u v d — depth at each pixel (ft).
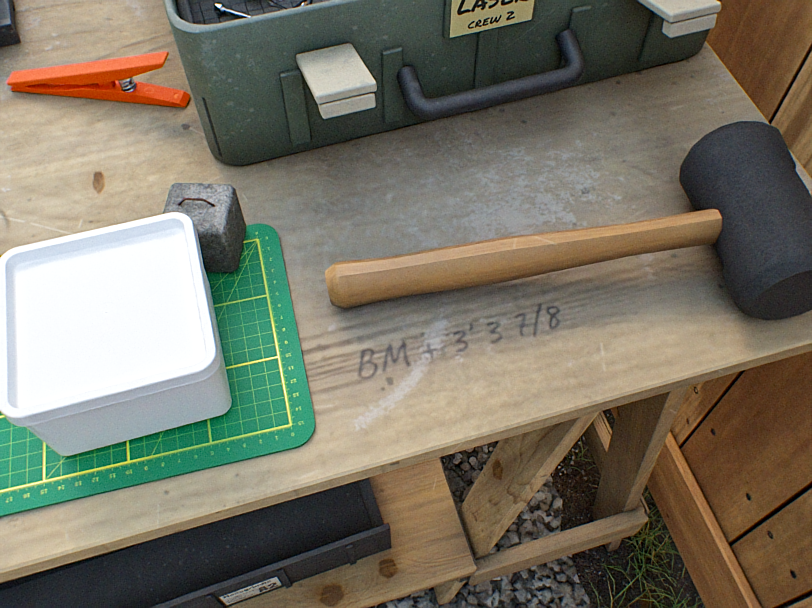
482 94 1.825
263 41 1.649
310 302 1.725
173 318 1.441
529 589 3.812
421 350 1.659
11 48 2.191
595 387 1.612
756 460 2.966
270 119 1.836
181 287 1.479
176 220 1.542
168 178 1.925
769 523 2.982
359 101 1.581
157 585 2.935
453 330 1.686
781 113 2.350
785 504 2.898
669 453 3.577
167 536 3.036
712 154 1.700
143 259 1.514
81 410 1.342
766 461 2.900
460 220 1.854
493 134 2.010
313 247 1.809
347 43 1.711
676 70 2.145
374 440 1.546
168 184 1.914
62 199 1.887
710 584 3.494
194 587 2.931
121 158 1.961
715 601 3.486
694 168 1.738
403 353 1.655
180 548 3.011
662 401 2.163
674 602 3.725
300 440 1.537
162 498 1.481
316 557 2.779
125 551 3.004
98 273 1.495
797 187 1.613
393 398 1.597
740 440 3.043
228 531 3.047
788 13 2.219
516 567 3.170
